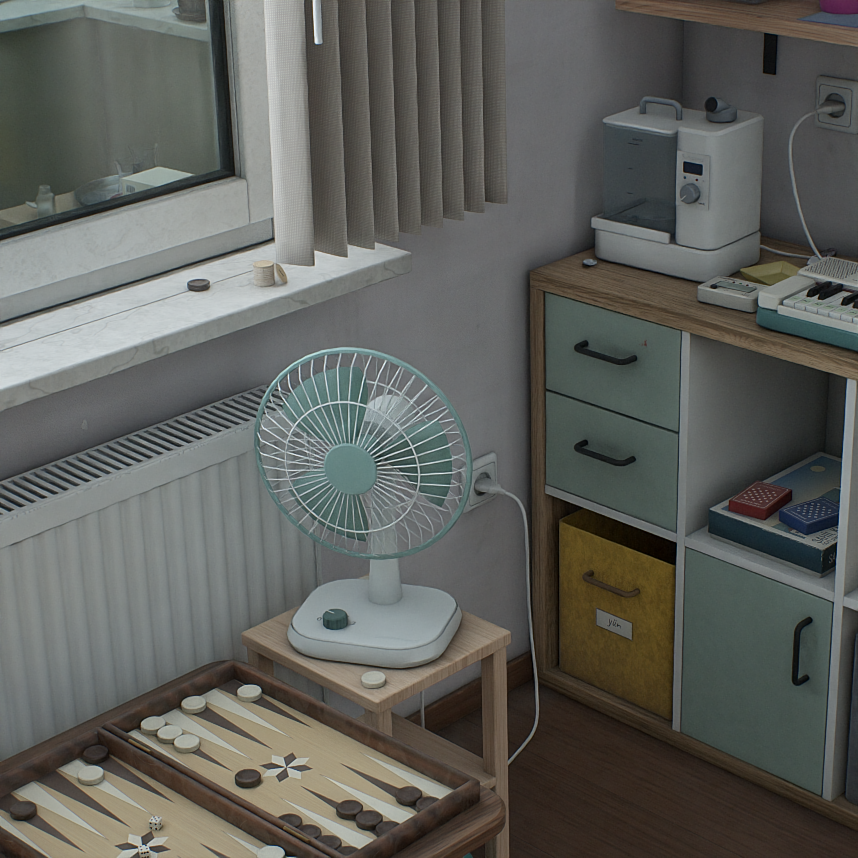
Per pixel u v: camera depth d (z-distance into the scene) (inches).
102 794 92.78
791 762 122.12
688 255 121.78
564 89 124.21
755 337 113.91
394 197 105.95
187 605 106.08
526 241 125.45
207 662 108.27
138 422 106.70
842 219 126.61
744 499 121.34
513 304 126.16
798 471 126.66
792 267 122.44
